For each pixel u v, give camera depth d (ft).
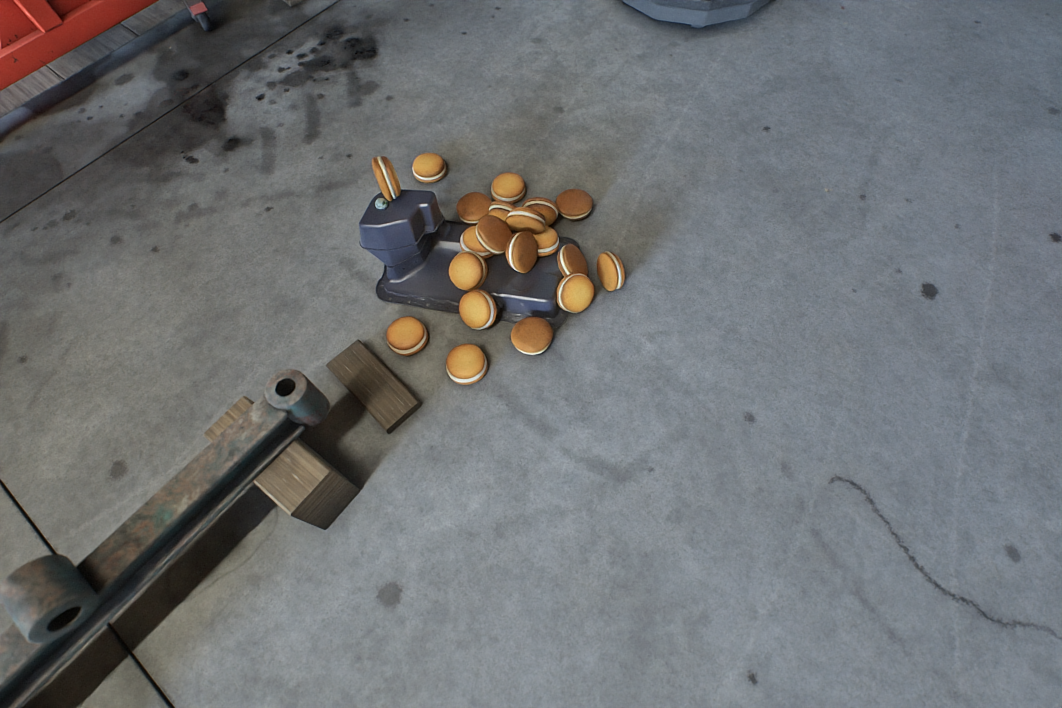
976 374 3.437
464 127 4.602
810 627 2.838
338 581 3.022
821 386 3.438
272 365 3.646
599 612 2.905
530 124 4.590
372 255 4.030
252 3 5.519
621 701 2.722
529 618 2.905
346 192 4.320
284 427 2.849
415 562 3.052
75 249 4.157
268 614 2.959
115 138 4.696
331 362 3.547
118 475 3.341
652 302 3.761
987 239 3.897
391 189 3.357
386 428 3.329
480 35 5.153
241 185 4.394
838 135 4.406
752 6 4.883
